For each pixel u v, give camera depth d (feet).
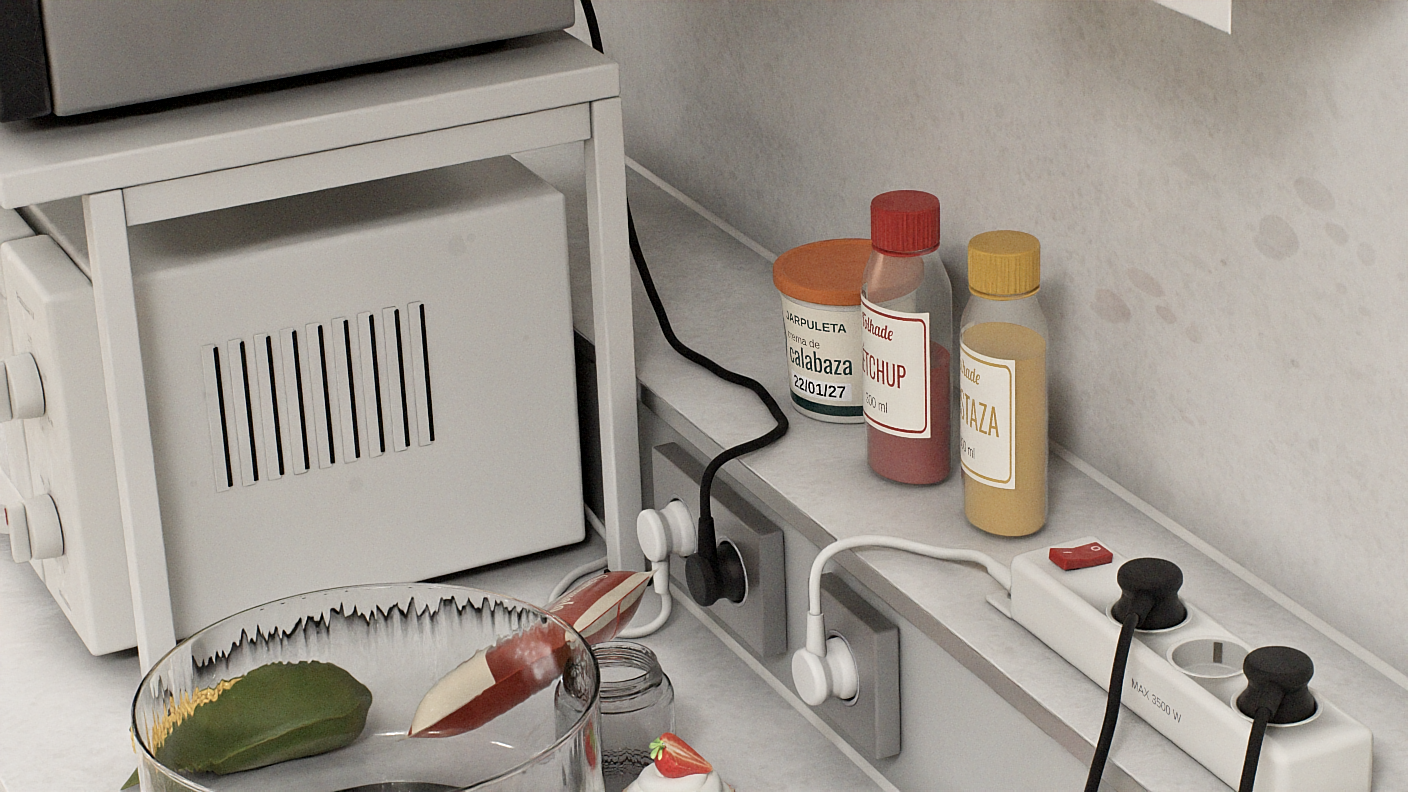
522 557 6.939
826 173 6.940
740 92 7.262
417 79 6.271
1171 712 5.126
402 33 6.234
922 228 5.924
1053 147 6.019
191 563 6.486
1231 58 5.408
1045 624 5.457
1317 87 5.196
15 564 7.007
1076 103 5.908
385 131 6.146
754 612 6.239
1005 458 5.805
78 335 6.205
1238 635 5.502
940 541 5.891
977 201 6.338
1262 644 5.468
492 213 6.514
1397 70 4.990
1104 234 5.914
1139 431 5.947
